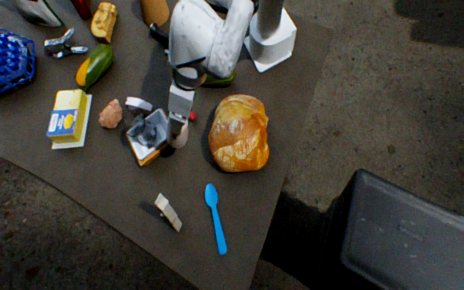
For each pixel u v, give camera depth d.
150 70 0.884
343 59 2.090
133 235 0.691
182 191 0.730
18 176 1.811
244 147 0.681
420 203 1.058
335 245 1.093
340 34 2.183
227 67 0.429
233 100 0.722
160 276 1.559
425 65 2.040
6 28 0.951
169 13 0.977
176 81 0.486
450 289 0.960
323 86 2.005
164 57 0.903
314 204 1.684
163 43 0.925
